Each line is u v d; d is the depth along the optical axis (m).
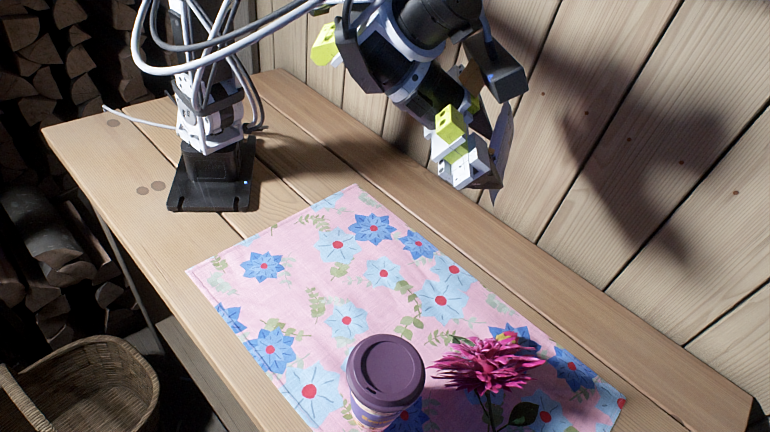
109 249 1.254
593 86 0.587
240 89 0.662
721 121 0.503
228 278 0.611
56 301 1.101
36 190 1.173
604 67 0.566
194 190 0.710
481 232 0.768
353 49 0.366
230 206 0.697
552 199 0.709
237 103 0.653
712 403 0.593
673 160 0.557
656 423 0.558
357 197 0.780
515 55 0.646
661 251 0.619
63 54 1.101
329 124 0.940
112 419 1.200
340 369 0.541
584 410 0.554
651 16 0.506
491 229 0.778
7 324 1.184
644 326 0.672
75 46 1.091
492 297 0.664
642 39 0.523
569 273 0.730
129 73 1.219
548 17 0.589
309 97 1.009
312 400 0.508
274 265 0.641
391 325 0.599
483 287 0.675
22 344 1.222
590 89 0.591
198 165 0.703
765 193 0.503
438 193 0.828
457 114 0.406
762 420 0.628
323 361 0.545
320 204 0.752
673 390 0.598
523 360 0.501
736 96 0.483
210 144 0.684
